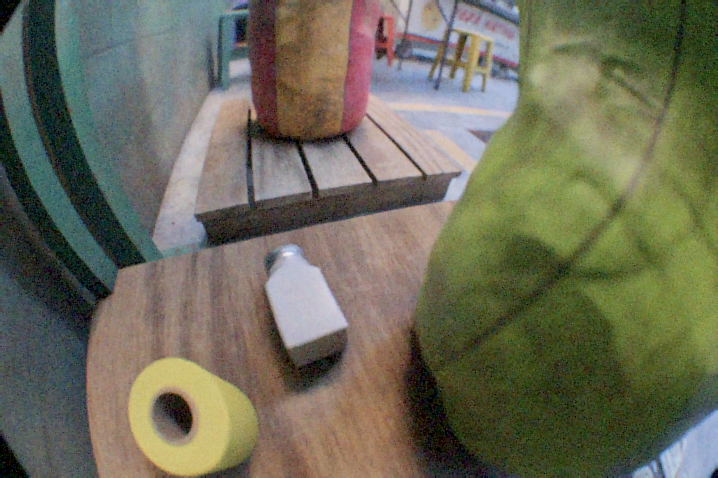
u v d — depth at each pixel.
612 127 0.062
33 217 0.083
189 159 0.640
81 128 0.136
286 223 0.489
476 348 0.093
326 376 0.183
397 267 0.266
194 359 0.169
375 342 0.208
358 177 0.472
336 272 0.253
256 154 0.496
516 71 4.453
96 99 0.207
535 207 0.077
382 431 0.156
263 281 0.235
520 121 0.098
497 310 0.085
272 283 0.185
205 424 0.095
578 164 0.065
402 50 1.618
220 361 0.174
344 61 0.416
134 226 0.265
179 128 0.658
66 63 0.078
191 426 0.123
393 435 0.154
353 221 0.305
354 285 0.245
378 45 1.689
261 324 0.205
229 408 0.109
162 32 0.410
